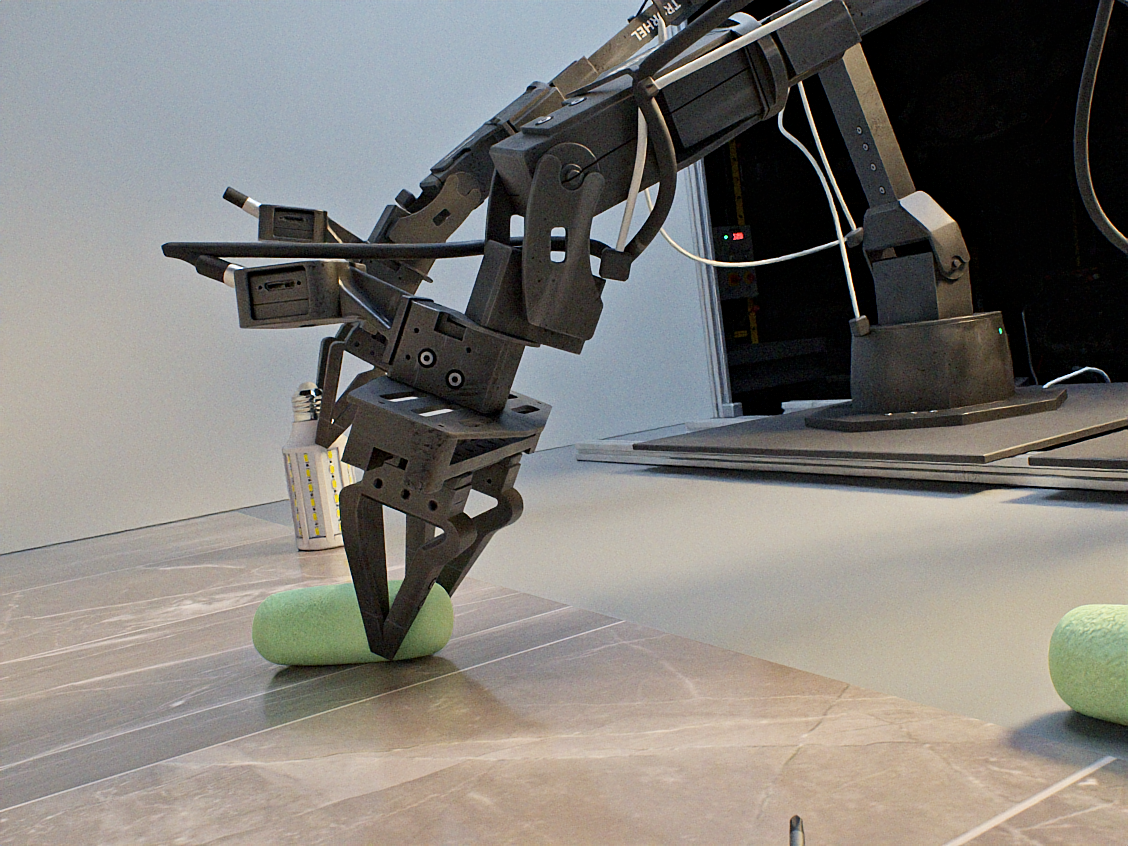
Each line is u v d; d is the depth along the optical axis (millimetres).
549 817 293
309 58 1123
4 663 552
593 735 349
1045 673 355
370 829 300
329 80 1134
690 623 467
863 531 607
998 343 867
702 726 345
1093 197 585
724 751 323
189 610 624
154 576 753
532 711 379
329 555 747
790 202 8468
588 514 783
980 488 690
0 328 971
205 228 1067
